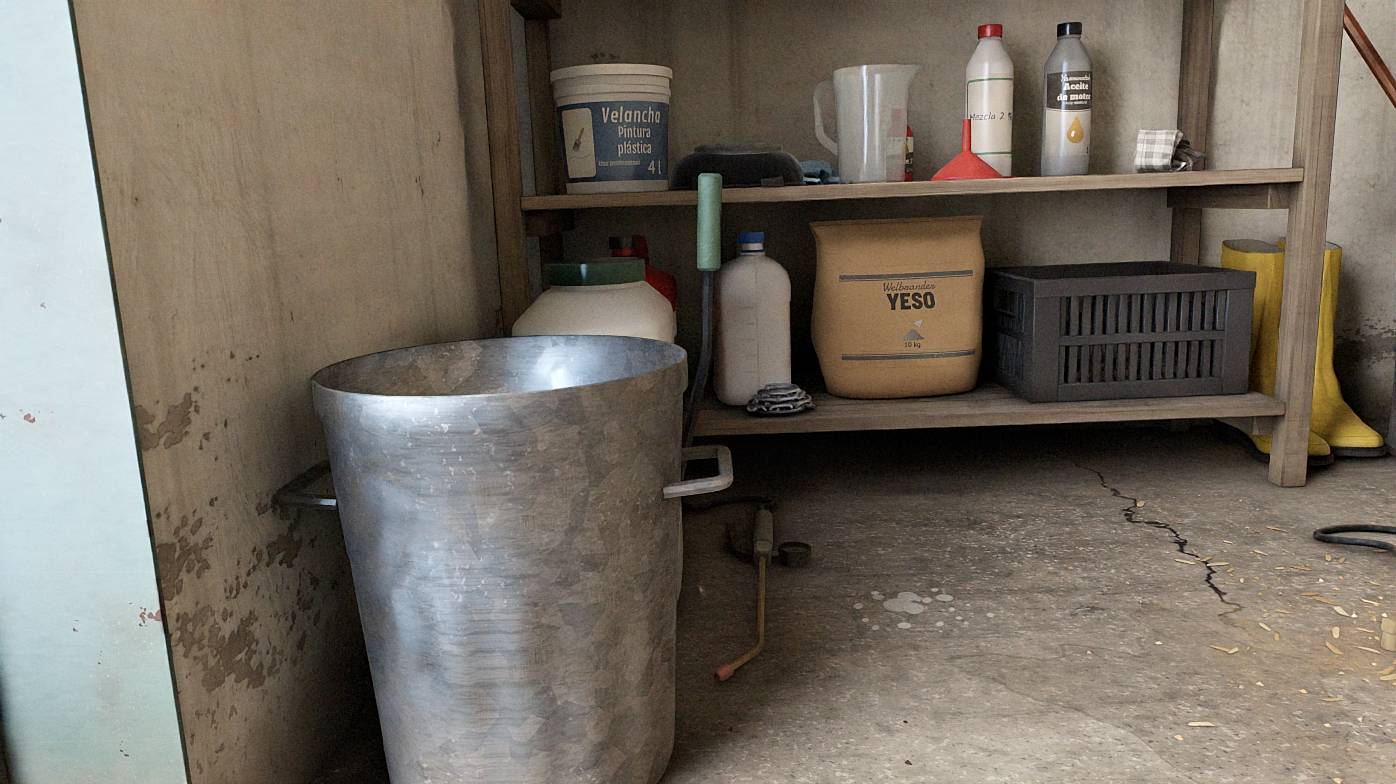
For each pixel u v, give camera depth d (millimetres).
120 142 603
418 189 1228
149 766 648
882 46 1828
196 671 668
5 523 615
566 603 715
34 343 594
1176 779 804
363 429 680
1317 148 1449
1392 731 862
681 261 1902
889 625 1110
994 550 1328
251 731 742
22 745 644
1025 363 1598
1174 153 1595
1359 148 1865
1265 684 950
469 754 731
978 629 1091
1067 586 1200
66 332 592
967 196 1880
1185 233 1849
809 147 1863
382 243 1081
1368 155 1868
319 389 713
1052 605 1147
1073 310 1558
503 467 673
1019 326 1634
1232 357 1576
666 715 823
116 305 590
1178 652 1021
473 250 1505
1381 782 790
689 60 1832
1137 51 1829
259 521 768
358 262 1005
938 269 1628
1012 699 939
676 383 758
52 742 644
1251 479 1600
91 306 589
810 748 869
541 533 692
